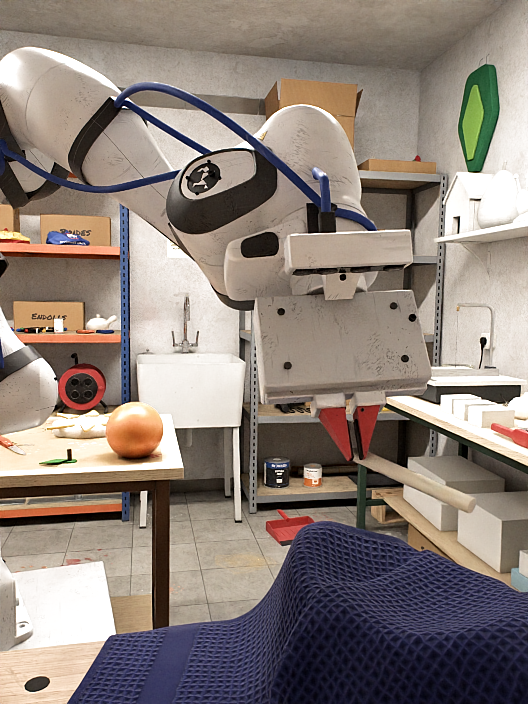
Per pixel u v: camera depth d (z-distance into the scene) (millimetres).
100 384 3336
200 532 3150
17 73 682
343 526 559
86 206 3528
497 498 2525
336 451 3970
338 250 439
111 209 3556
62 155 668
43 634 848
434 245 3654
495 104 2989
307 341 480
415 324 493
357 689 410
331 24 3207
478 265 3181
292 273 452
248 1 2974
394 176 3404
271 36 3360
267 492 3486
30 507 3205
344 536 549
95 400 3339
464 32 3295
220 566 2762
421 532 2715
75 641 831
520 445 1812
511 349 2902
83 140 649
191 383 3144
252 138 497
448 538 2614
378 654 409
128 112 672
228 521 3307
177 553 2894
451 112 3460
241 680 492
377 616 435
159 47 3525
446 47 3488
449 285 3478
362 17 3126
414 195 3869
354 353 478
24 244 3062
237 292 537
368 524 3295
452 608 462
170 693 478
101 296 3590
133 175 691
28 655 531
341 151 545
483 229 2692
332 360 474
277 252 499
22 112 677
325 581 488
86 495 3400
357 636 422
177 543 3009
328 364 472
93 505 3251
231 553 2901
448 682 382
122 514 3283
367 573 522
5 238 3084
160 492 1566
